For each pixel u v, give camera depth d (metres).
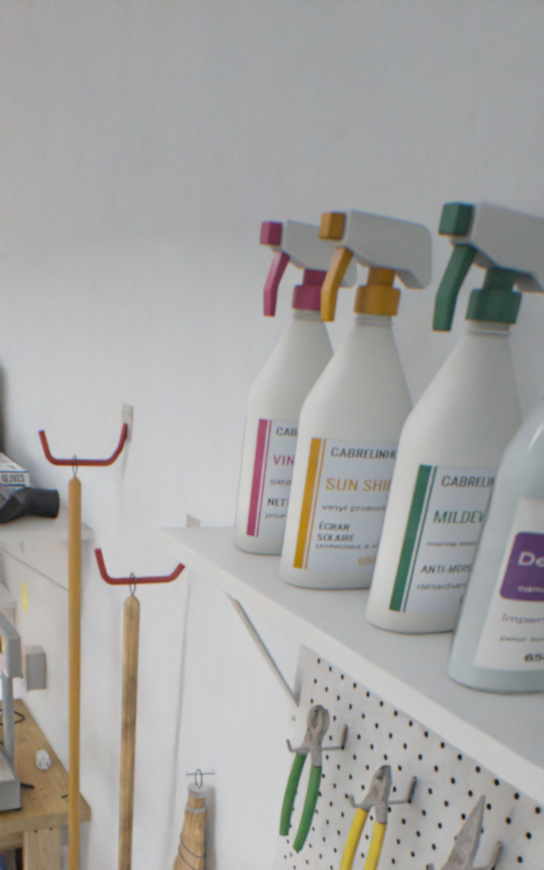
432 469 0.580
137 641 1.317
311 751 0.919
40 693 2.328
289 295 0.940
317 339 0.741
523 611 0.521
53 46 1.464
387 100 0.754
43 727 2.361
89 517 1.699
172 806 1.534
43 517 1.743
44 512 1.722
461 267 0.525
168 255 1.194
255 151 0.955
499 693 0.554
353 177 0.812
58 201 1.567
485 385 0.562
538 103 0.615
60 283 1.630
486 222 0.512
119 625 1.639
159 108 1.148
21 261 1.839
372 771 0.899
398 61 0.734
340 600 0.712
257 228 0.977
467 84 0.671
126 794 1.466
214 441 1.158
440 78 0.695
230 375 1.089
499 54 0.639
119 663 1.675
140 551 1.475
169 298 1.213
